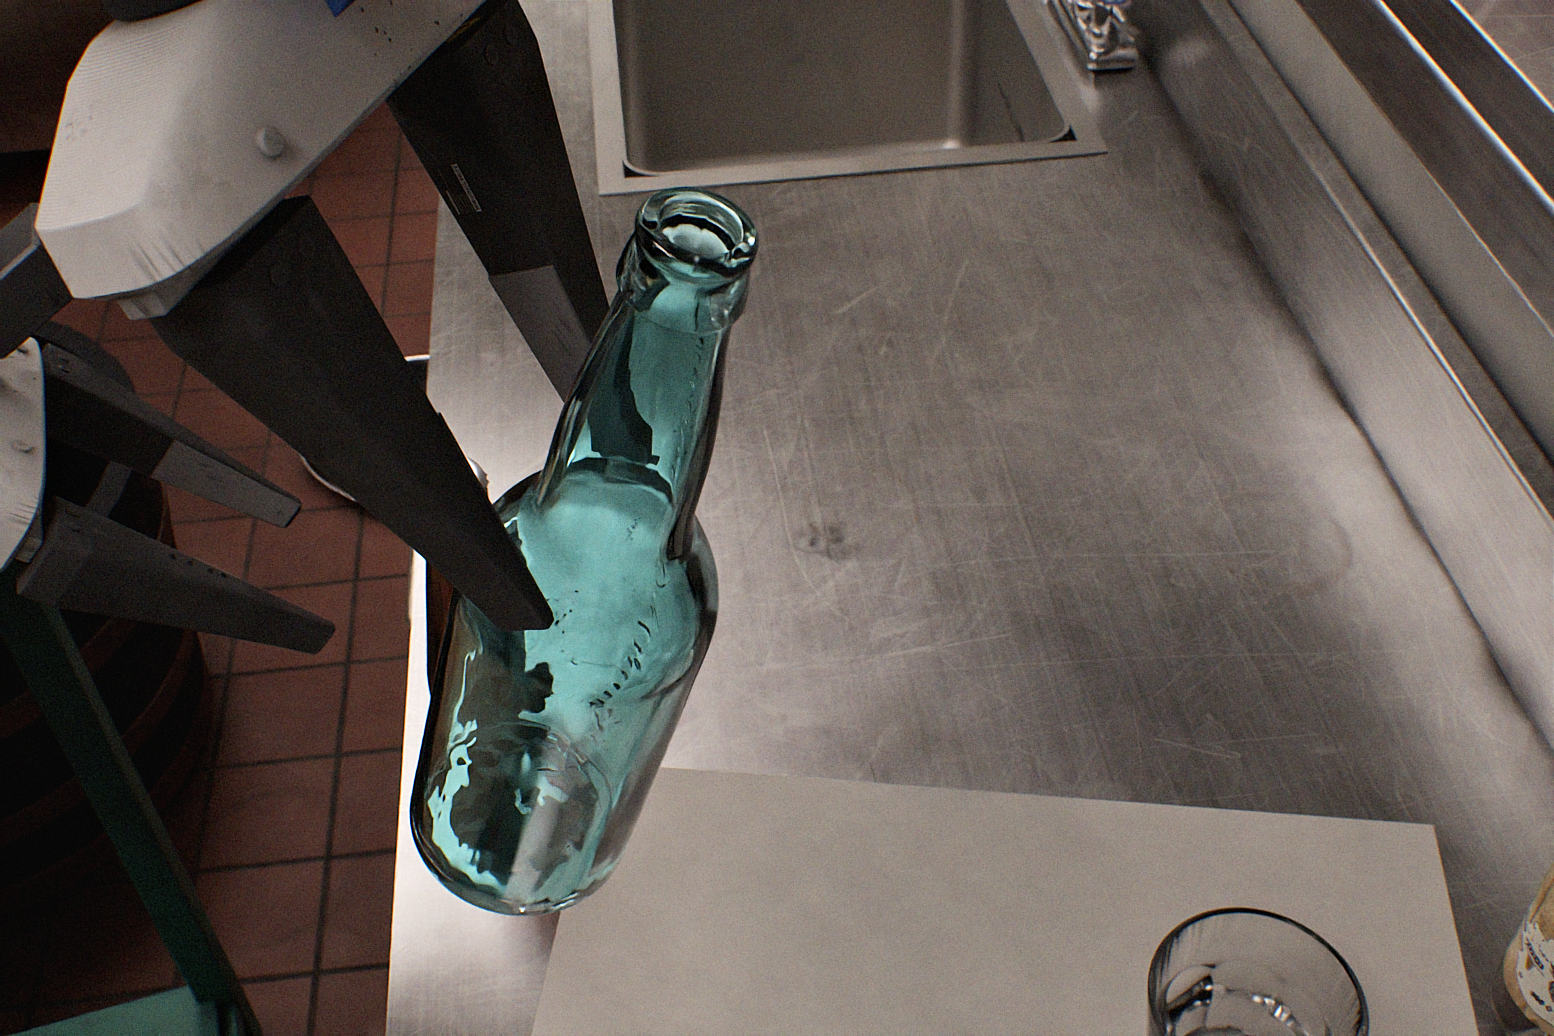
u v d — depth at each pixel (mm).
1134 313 1110
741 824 810
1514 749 833
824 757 841
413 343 2594
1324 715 852
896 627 906
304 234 317
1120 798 817
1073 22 1385
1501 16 315
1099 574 931
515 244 392
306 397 322
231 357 315
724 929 767
